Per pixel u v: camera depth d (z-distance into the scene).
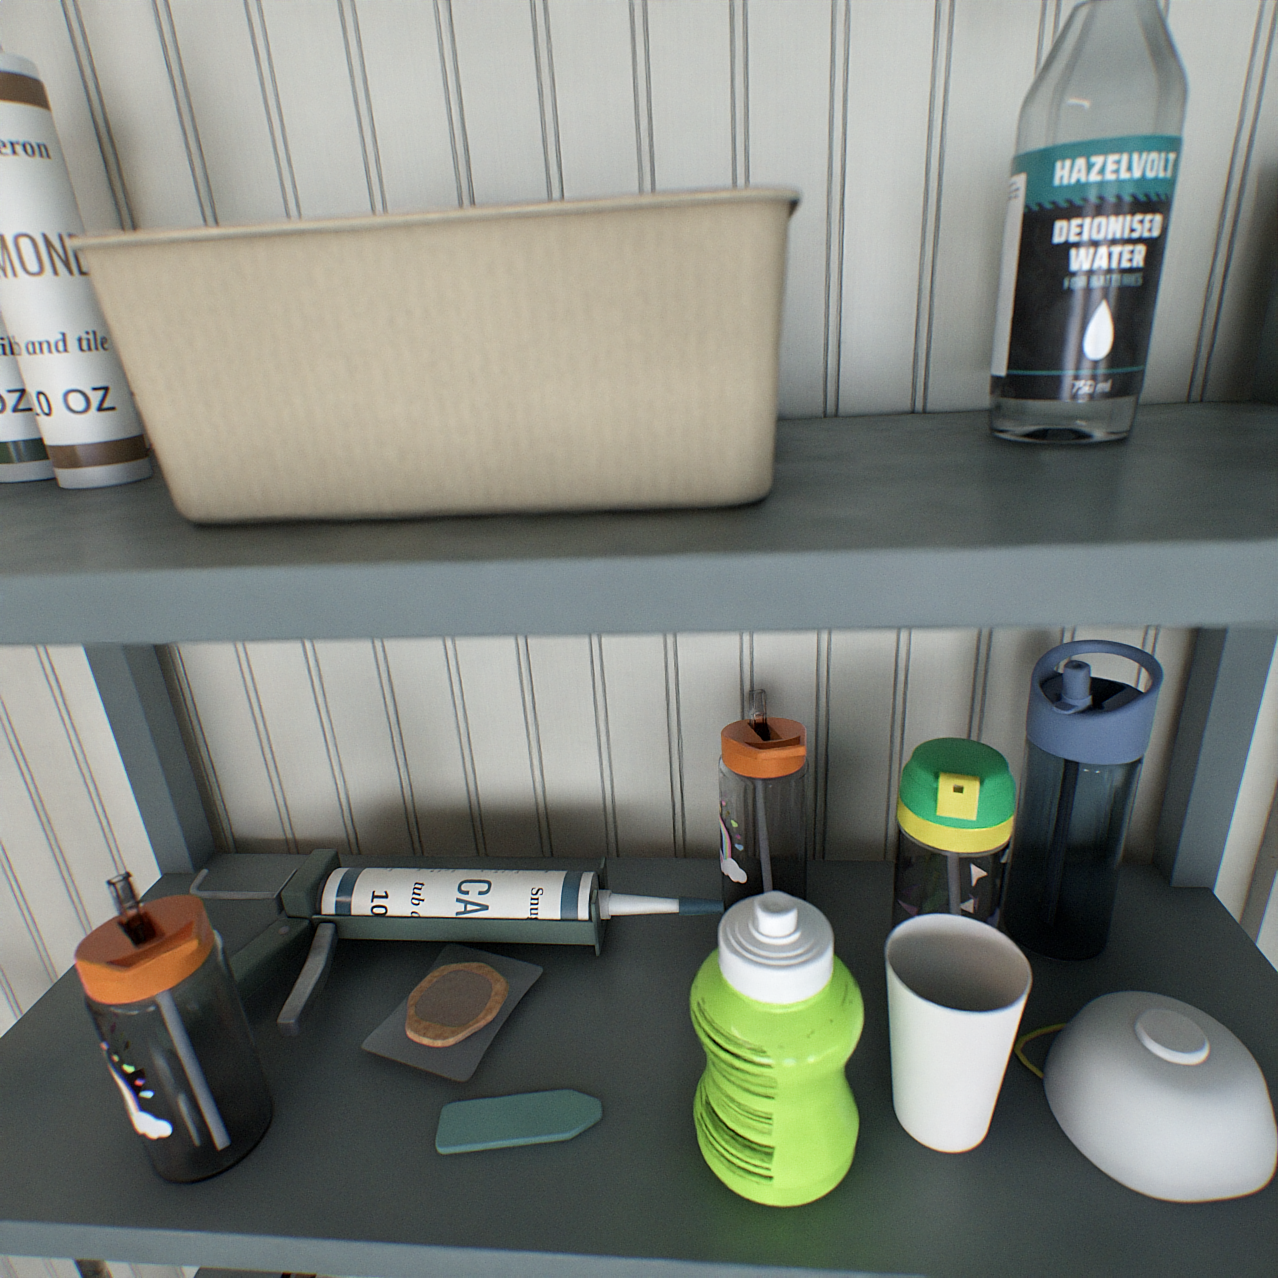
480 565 0.292
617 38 0.537
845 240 0.570
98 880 0.859
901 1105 0.488
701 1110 0.476
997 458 0.413
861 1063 0.537
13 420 0.501
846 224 0.566
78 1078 0.560
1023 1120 0.495
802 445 0.482
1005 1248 0.430
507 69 0.549
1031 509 0.316
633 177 0.567
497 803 0.777
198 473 0.352
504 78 0.551
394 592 0.299
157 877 0.850
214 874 0.762
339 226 0.301
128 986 0.432
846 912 0.669
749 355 0.314
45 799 0.824
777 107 0.544
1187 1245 0.426
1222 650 0.598
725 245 0.296
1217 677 0.605
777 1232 0.443
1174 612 0.276
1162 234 0.405
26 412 0.503
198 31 0.556
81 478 0.476
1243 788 0.703
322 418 0.337
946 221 0.560
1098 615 0.279
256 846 0.823
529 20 0.537
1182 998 0.572
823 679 0.699
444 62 0.551
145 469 0.498
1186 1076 0.452
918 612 0.284
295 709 0.757
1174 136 0.387
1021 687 0.686
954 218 0.559
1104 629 0.660
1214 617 0.275
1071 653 0.584
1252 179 0.535
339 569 0.297
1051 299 0.416
